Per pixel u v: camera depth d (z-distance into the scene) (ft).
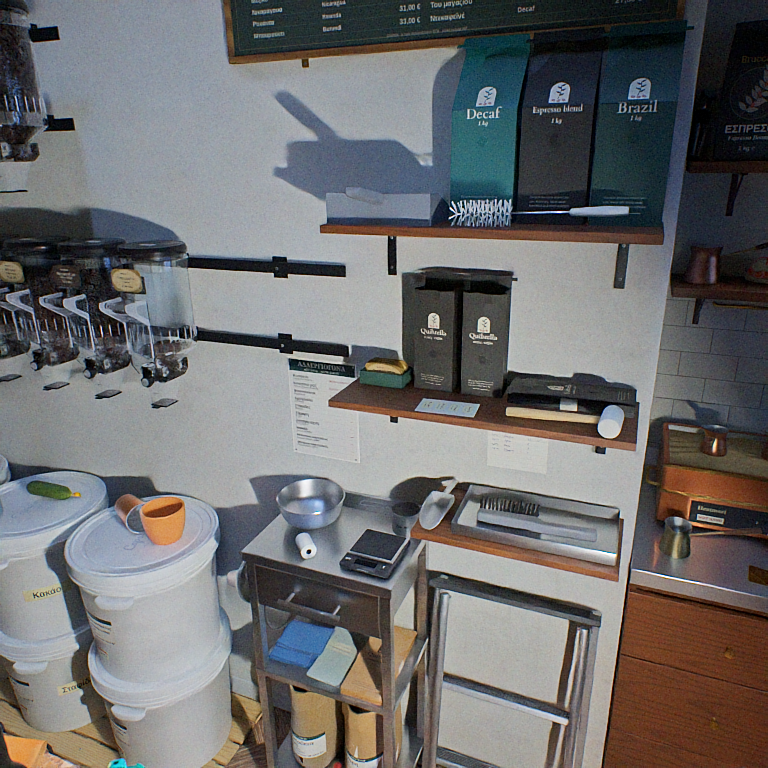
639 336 4.416
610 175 3.815
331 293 5.246
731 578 4.683
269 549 5.224
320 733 5.843
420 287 4.686
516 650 5.684
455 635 5.898
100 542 5.837
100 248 5.328
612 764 5.505
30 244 5.529
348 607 4.969
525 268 4.569
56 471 7.409
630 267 4.295
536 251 4.501
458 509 4.861
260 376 5.807
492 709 6.013
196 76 5.087
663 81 3.634
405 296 4.999
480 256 4.667
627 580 5.320
